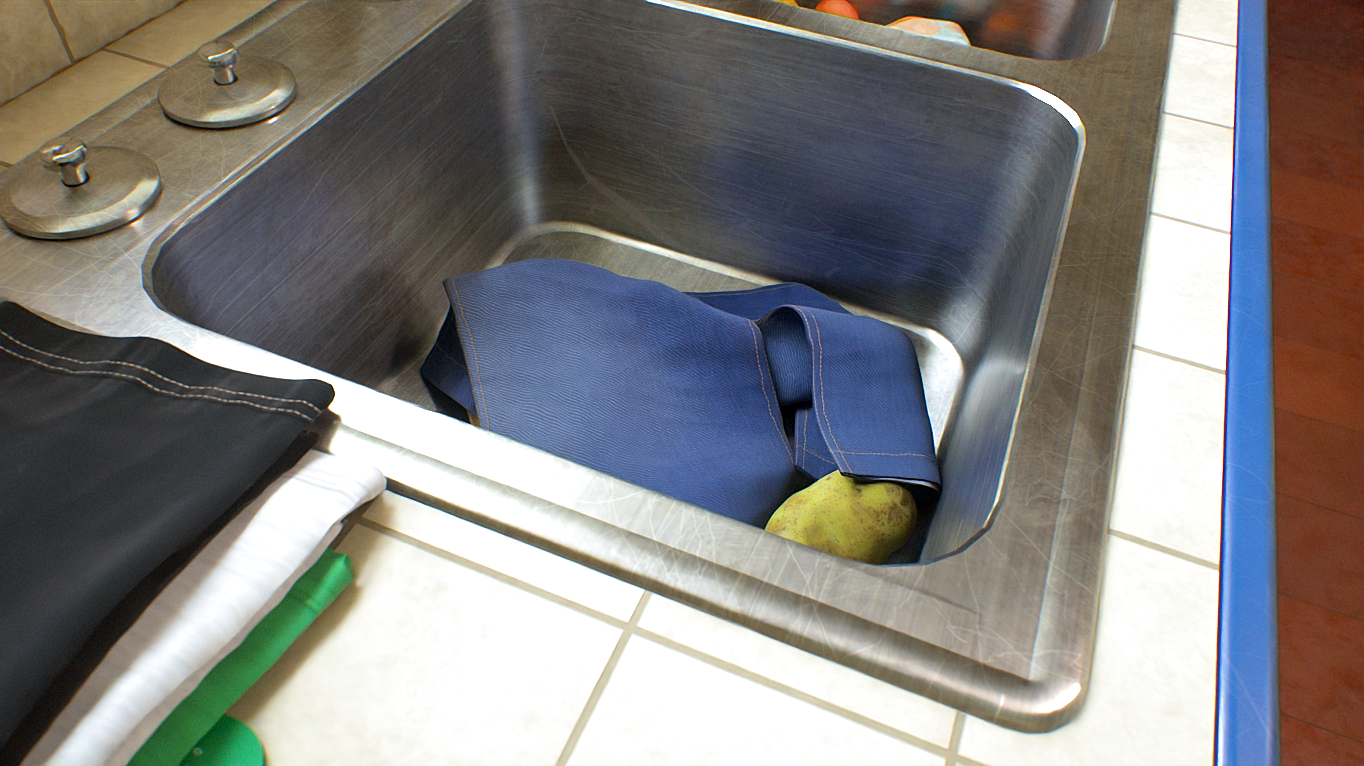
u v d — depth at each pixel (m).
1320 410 1.674
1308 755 1.249
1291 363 1.751
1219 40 0.629
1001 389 0.469
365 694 0.301
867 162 0.641
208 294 0.477
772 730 0.299
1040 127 0.577
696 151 0.685
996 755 0.297
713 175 0.692
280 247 0.516
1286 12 2.738
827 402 0.578
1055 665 0.314
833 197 0.667
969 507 0.425
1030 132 0.583
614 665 0.311
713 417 0.599
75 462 0.323
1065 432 0.386
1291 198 2.109
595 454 0.567
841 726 0.301
